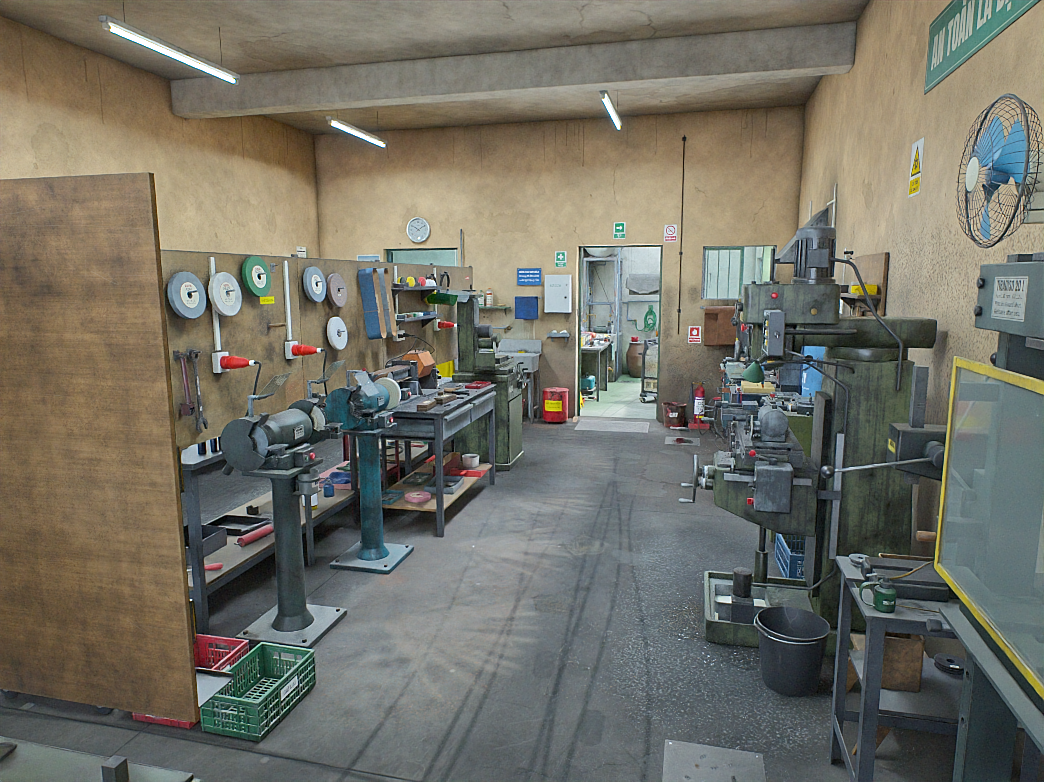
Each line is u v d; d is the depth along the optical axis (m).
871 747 2.010
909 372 2.956
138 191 0.973
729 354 7.937
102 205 0.991
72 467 1.077
